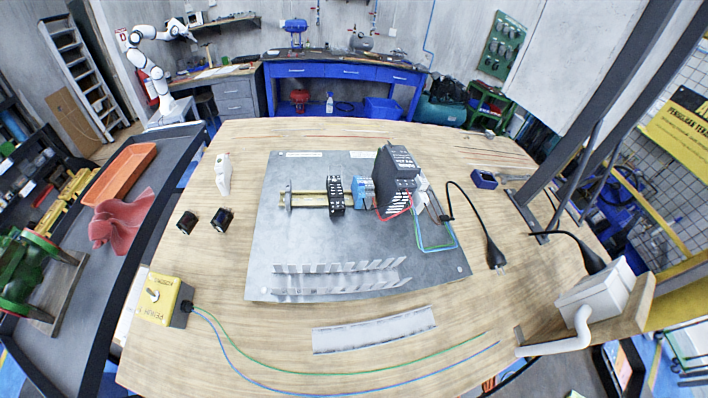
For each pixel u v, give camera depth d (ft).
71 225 1.056
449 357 0.543
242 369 0.562
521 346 0.457
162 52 4.754
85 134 5.274
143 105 4.343
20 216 2.326
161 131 1.963
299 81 7.273
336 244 0.901
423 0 4.653
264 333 0.672
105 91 5.653
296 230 0.955
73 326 0.549
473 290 0.732
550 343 0.308
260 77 6.446
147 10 3.558
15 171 2.177
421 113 6.637
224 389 0.497
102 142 6.193
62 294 0.618
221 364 0.564
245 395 0.492
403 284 0.748
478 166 1.479
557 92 0.617
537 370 0.428
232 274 0.847
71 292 0.671
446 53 5.949
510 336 0.518
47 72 2.900
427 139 1.753
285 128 1.795
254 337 0.657
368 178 1.012
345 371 0.569
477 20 4.655
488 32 4.855
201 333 0.639
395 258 0.839
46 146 3.382
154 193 1.409
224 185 1.132
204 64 5.721
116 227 1.026
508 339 0.512
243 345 0.630
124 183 1.322
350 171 1.269
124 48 3.165
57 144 3.679
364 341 0.645
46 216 2.892
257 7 5.113
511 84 1.016
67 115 4.193
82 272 0.808
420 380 0.505
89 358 0.423
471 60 5.922
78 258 0.831
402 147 0.914
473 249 0.899
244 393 0.497
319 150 1.428
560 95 0.598
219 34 5.623
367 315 0.724
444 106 6.404
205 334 0.639
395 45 6.049
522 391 0.395
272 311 0.740
